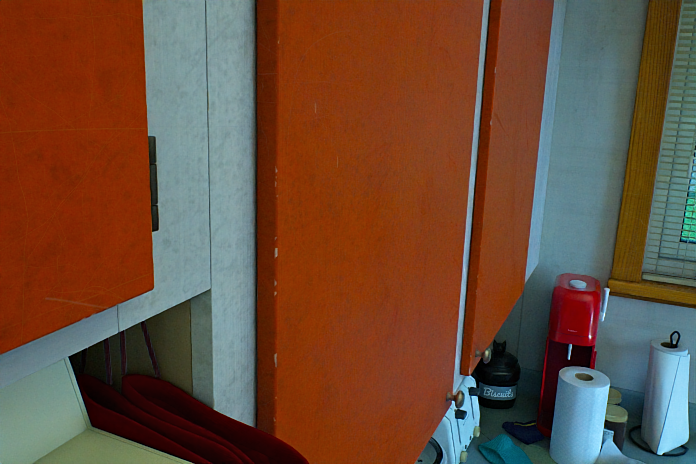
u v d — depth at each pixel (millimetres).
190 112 409
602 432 1708
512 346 2089
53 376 445
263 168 480
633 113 1788
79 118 306
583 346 1866
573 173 1902
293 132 490
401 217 738
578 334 1758
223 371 482
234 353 493
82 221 316
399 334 787
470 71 922
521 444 1813
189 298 434
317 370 586
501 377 1958
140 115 342
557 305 1768
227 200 458
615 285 1885
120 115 329
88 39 305
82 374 487
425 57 740
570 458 1703
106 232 331
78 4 297
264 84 465
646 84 1759
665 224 1958
